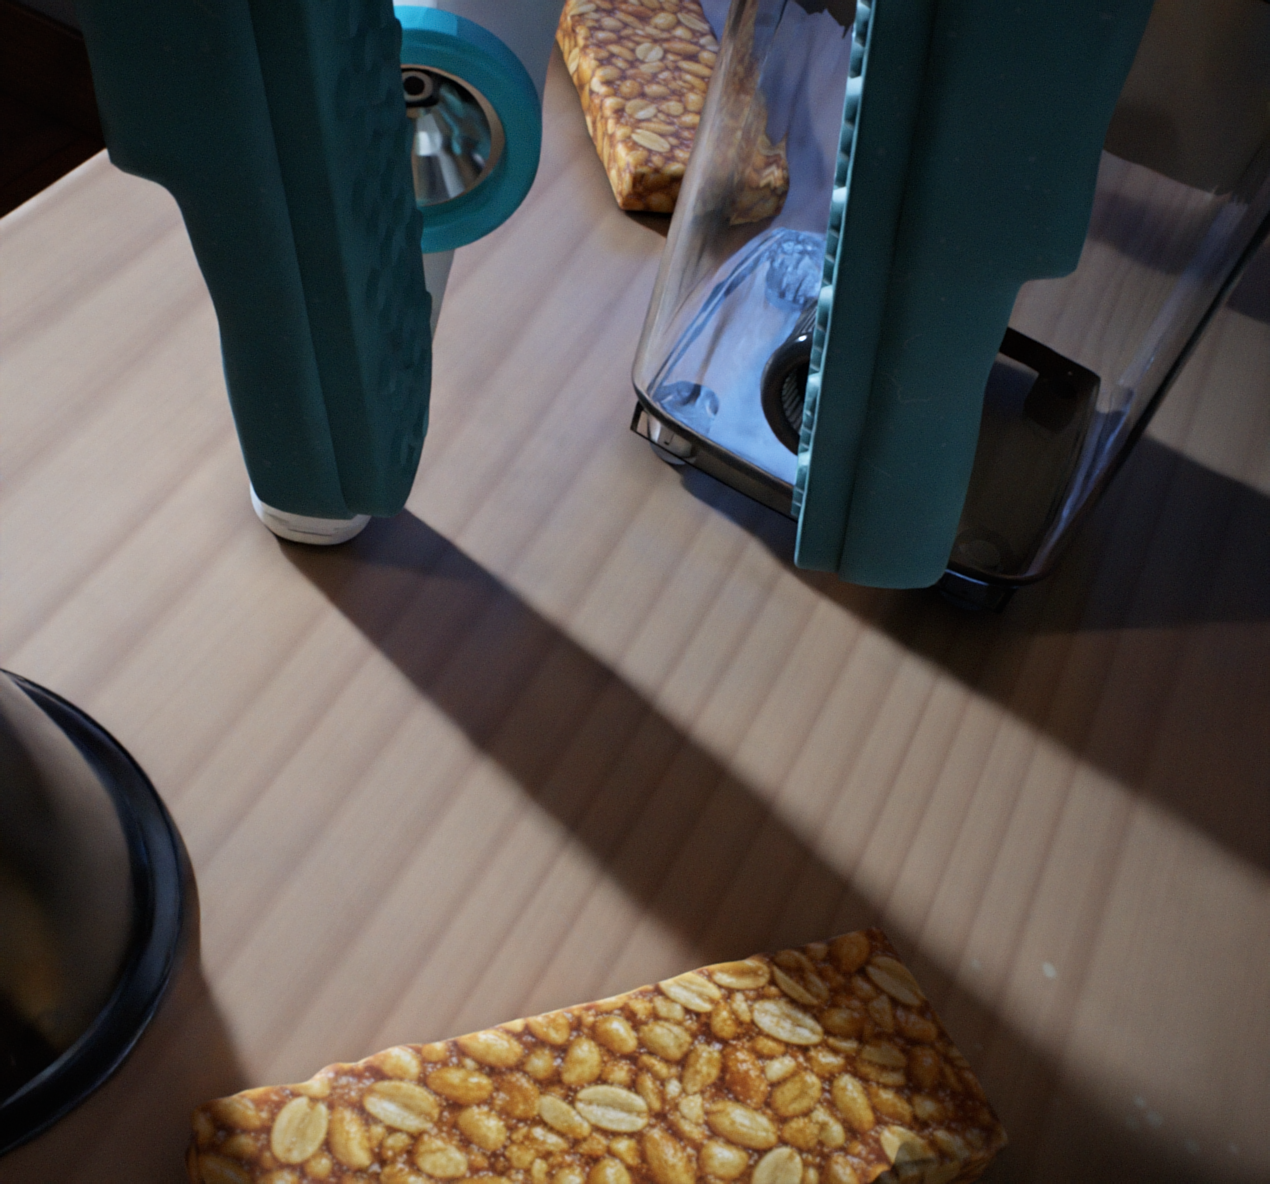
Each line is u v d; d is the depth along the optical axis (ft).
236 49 0.343
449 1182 0.846
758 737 1.162
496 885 1.030
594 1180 0.867
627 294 1.465
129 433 1.207
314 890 0.997
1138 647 1.322
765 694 1.191
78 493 1.158
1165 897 1.156
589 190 1.557
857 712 1.201
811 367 0.424
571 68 1.656
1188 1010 1.097
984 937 1.095
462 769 1.082
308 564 1.166
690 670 1.188
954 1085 0.957
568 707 1.138
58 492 1.154
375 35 0.387
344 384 0.420
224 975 0.946
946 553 0.446
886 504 0.424
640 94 1.597
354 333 0.406
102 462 1.182
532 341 1.390
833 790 1.147
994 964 1.083
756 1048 0.942
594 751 1.118
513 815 1.068
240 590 1.136
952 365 0.387
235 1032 0.925
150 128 0.362
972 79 0.324
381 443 0.441
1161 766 1.240
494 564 1.210
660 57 1.652
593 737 1.126
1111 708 1.268
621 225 1.532
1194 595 1.381
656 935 1.034
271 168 0.365
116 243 1.343
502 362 1.362
